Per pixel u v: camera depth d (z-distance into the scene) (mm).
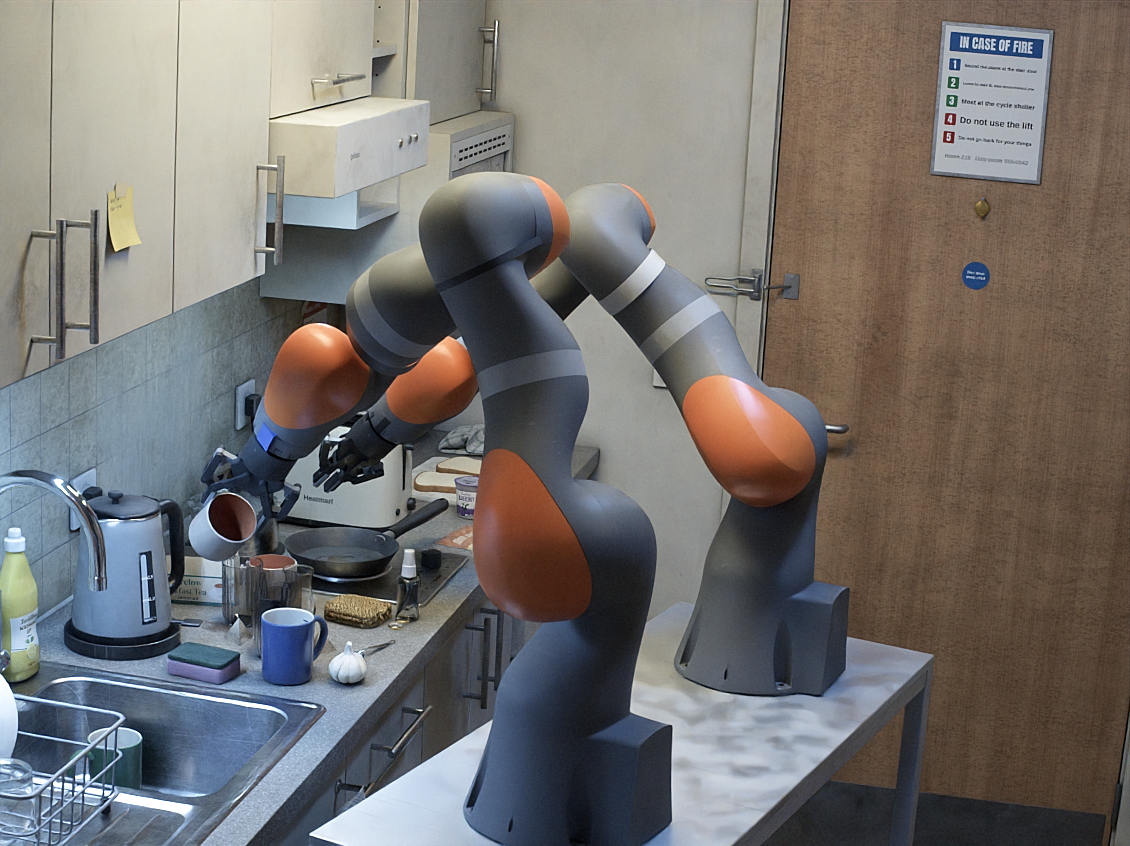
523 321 2524
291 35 3192
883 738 4466
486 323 2527
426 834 2564
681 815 2661
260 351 4067
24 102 2353
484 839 2560
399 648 3192
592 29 4267
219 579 3317
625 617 2550
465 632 3595
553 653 2564
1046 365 4207
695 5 4207
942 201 4182
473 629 3590
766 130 4218
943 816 4473
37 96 2383
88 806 2568
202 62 2859
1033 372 4216
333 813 2939
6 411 3031
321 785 2870
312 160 3143
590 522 2481
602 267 3067
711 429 3031
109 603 3059
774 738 2933
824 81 4183
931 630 4388
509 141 4316
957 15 4092
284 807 2620
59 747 2977
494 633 3812
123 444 3465
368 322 2684
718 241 4306
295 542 3569
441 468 4140
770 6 4159
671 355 3088
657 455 4440
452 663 3528
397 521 3785
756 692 3089
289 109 3222
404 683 3122
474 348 2554
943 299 4226
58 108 2441
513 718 2549
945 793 4461
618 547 2495
